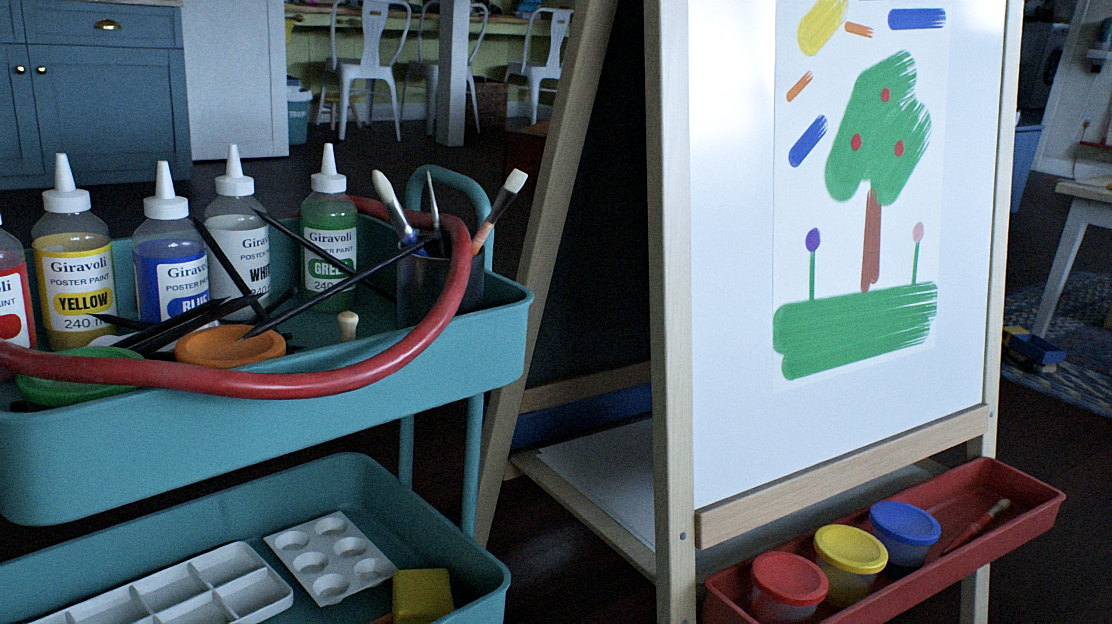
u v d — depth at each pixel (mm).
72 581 877
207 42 4329
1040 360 2731
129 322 727
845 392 1006
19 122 3612
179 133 4008
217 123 4486
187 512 938
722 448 894
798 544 969
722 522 891
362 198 884
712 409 877
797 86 886
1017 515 1147
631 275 1117
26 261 754
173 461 568
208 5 4276
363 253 961
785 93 877
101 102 3778
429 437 2084
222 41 4370
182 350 622
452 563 949
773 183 886
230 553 972
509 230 3823
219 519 968
